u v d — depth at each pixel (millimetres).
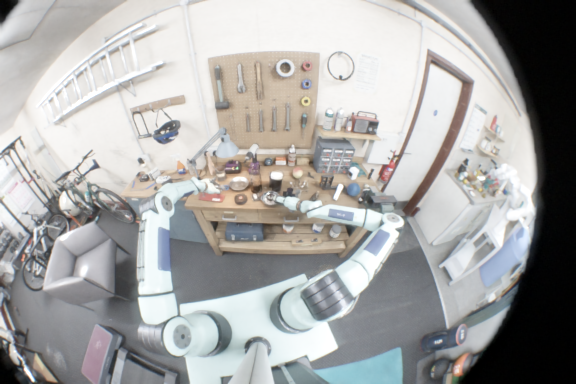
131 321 1074
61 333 674
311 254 1585
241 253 1693
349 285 318
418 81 683
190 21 717
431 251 1186
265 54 840
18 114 1045
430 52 471
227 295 1344
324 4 551
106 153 1576
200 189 842
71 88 984
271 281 1420
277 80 951
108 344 720
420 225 1492
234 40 810
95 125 1312
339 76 823
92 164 1739
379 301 1028
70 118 1240
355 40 667
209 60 895
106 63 875
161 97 1117
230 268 1566
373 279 1217
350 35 654
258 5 629
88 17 460
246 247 1502
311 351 330
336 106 1020
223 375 293
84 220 2057
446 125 861
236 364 324
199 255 1703
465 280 650
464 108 584
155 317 275
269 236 1573
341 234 1470
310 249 1405
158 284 330
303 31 713
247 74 946
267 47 824
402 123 958
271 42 797
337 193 965
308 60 824
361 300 1096
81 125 1311
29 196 1932
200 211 1155
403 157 1260
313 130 1159
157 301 300
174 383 599
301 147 1275
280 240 1523
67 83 902
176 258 1678
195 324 345
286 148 1329
